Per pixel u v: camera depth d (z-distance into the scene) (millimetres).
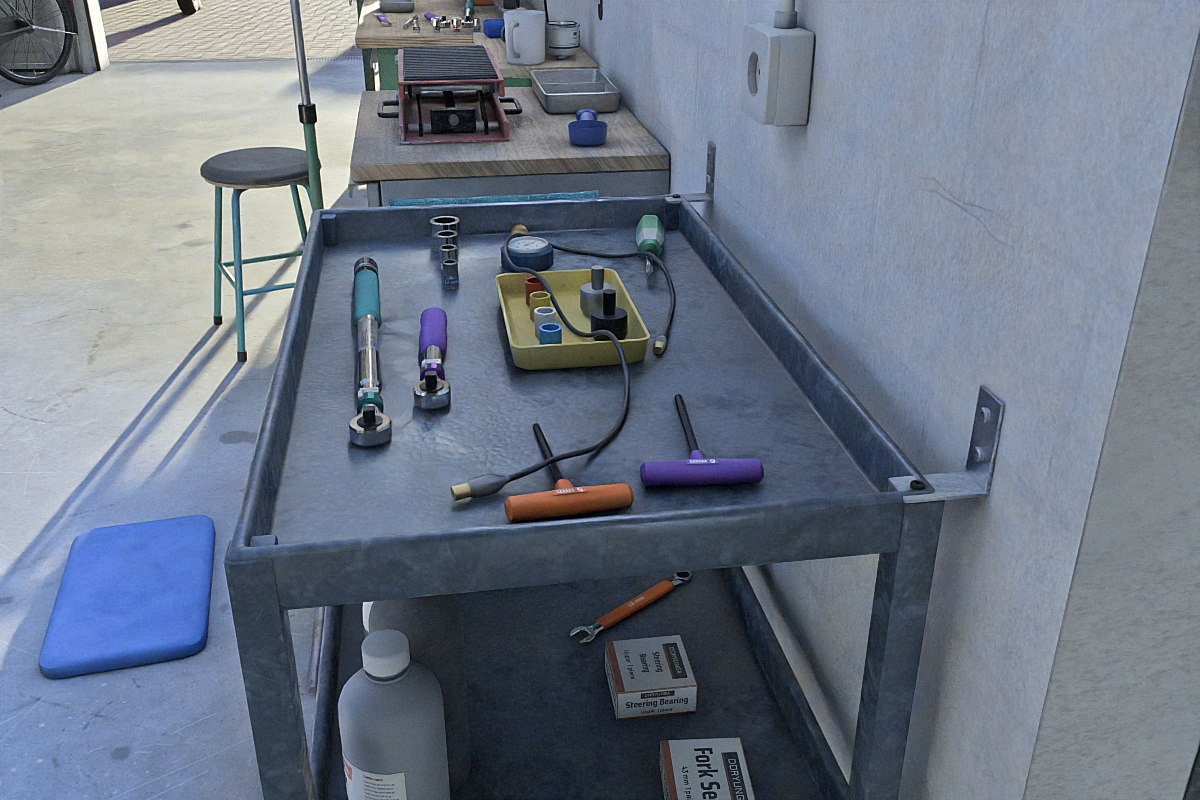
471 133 1696
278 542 751
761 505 723
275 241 4045
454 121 1658
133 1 10860
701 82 1410
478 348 1053
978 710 779
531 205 1371
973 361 750
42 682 1870
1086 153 609
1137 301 576
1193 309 583
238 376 2981
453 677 942
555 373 1002
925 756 872
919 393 837
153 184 4749
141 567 2119
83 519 2331
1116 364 594
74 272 3729
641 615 1229
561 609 1238
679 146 1552
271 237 4088
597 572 718
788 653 1208
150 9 10296
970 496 739
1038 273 664
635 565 720
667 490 815
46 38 7115
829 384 902
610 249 1326
